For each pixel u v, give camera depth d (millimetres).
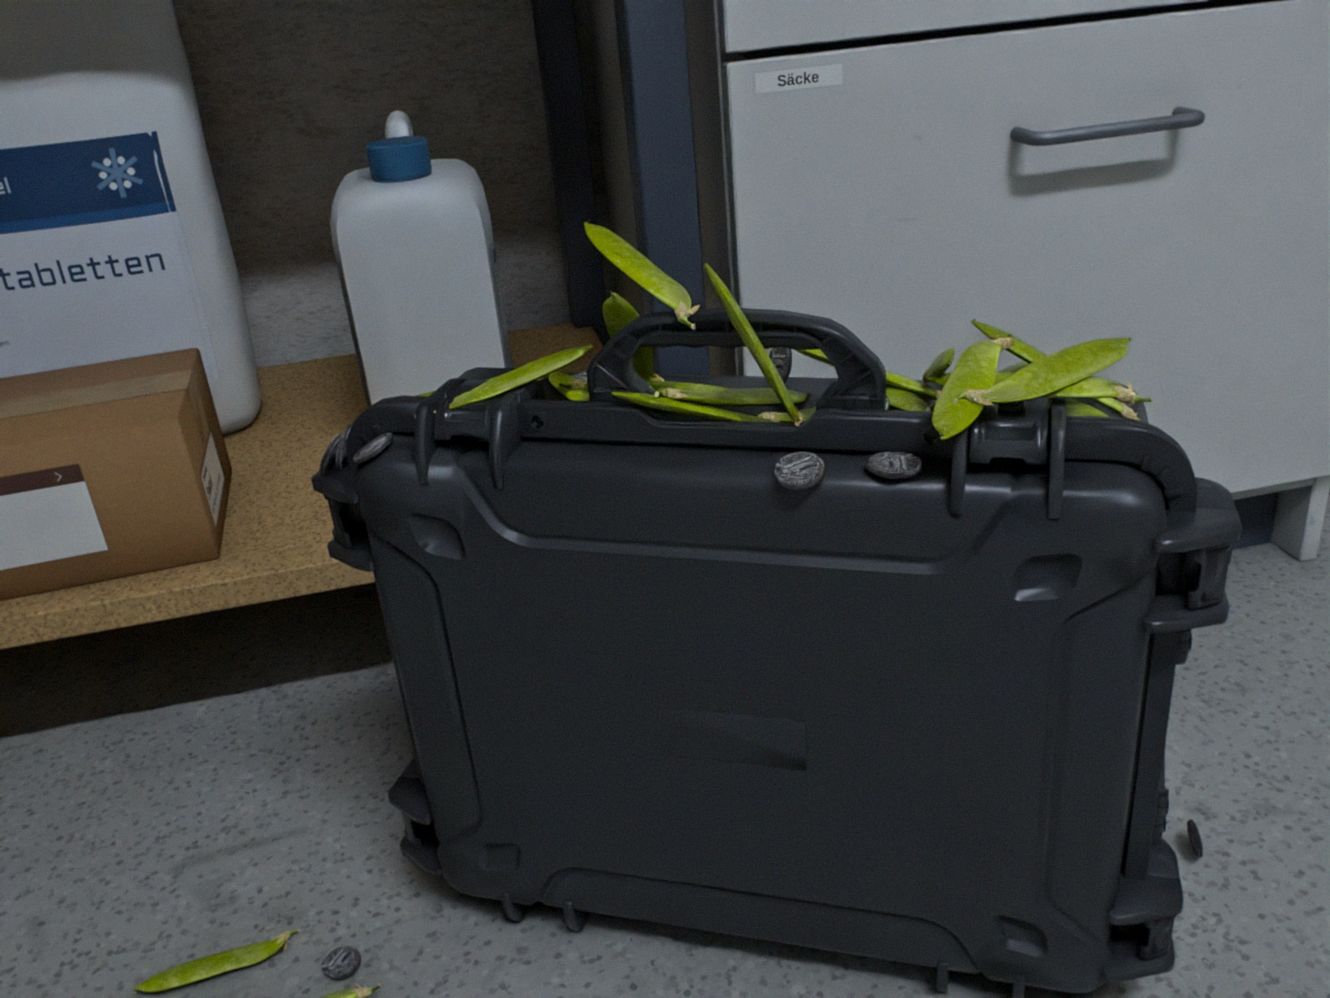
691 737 642
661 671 627
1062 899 624
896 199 829
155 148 1016
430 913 780
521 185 1341
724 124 797
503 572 626
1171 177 870
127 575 894
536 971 729
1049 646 555
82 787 932
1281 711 896
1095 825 597
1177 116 815
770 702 616
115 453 853
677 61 773
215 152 1255
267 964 752
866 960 716
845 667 593
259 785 916
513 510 608
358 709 997
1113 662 552
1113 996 679
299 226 1306
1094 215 869
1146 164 861
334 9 1222
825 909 676
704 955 730
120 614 870
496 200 1342
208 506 905
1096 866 608
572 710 657
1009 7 789
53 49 982
